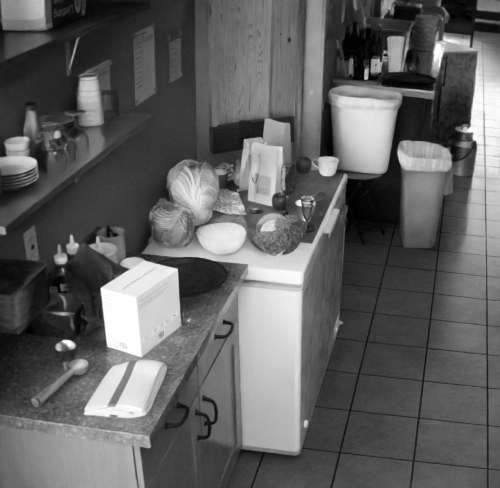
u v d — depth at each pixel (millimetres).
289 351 3052
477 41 12118
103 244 2658
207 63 3678
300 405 3194
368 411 3661
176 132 3520
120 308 2209
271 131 3669
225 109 3833
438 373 3978
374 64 5133
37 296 2114
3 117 2070
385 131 4934
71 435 1985
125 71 2859
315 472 3268
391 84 5150
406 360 4059
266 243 2883
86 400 2064
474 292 4762
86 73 2382
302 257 2997
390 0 8407
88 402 2058
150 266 2337
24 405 2019
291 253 3020
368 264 4975
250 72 3824
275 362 3081
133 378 2111
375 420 3607
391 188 5400
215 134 3827
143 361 2164
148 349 2289
